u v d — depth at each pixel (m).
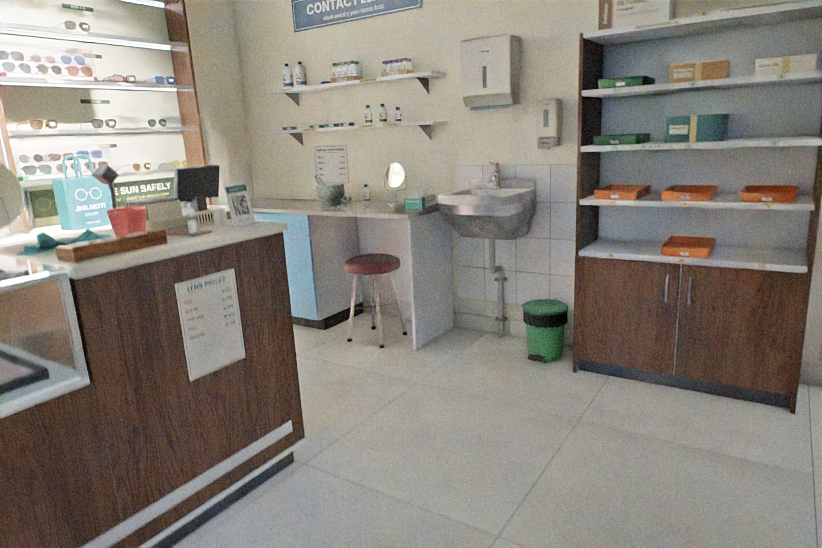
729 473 1.938
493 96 2.936
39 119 2.859
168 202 1.825
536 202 3.059
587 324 2.678
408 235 3.020
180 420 1.658
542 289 3.155
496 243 3.247
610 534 1.679
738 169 2.488
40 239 1.571
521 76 2.955
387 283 3.746
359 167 3.675
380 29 3.356
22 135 2.939
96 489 1.464
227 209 3.570
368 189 3.549
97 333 1.430
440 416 2.429
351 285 3.778
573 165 2.904
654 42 2.555
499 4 2.933
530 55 2.904
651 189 2.703
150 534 1.608
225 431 1.801
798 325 2.205
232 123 4.057
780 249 2.463
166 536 1.699
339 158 3.749
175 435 1.648
